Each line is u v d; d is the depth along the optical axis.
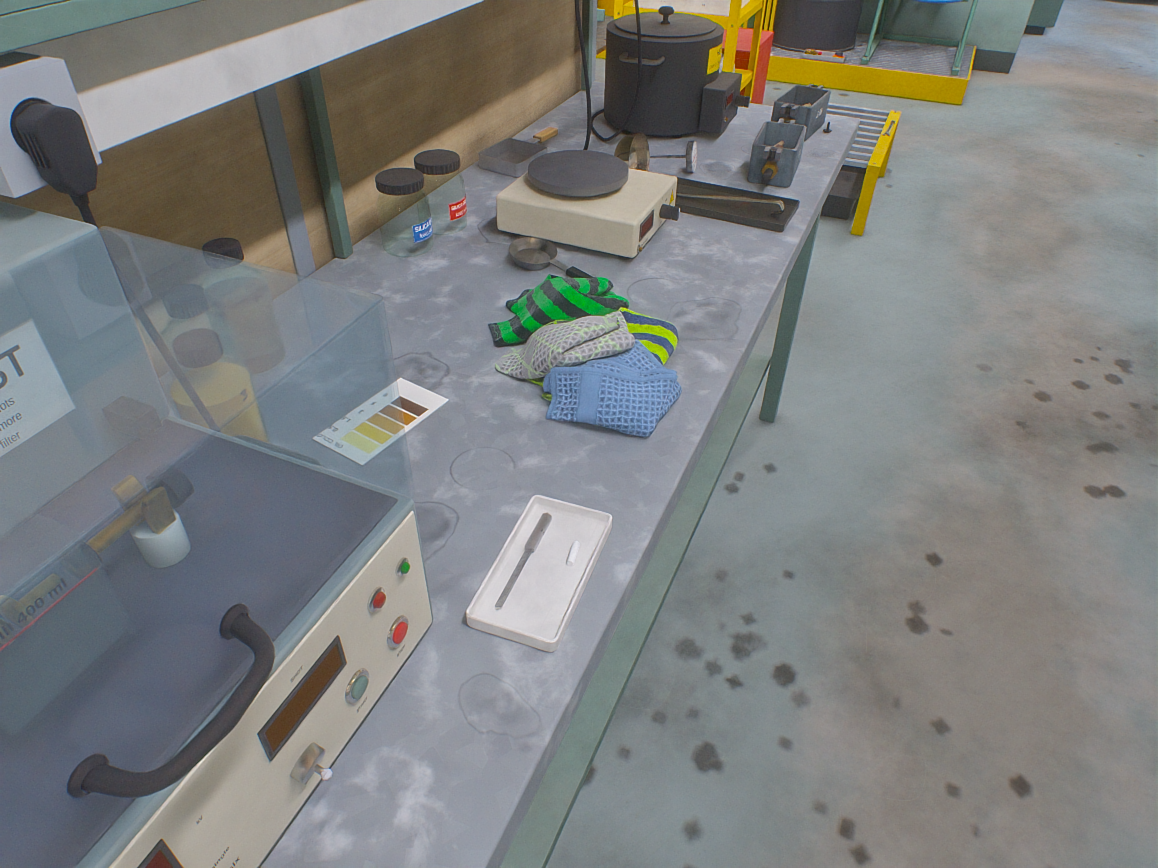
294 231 1.196
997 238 3.358
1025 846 1.434
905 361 2.635
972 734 1.602
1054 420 2.398
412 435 0.944
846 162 3.228
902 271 3.122
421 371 1.045
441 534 0.821
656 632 1.786
